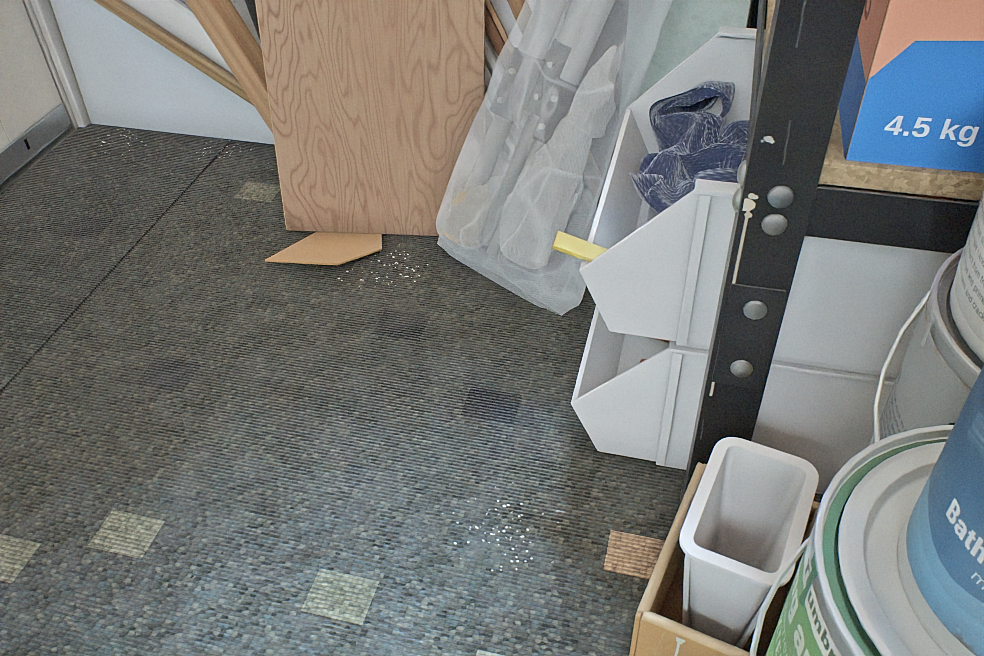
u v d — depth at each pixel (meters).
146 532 0.840
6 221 1.234
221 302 1.093
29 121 1.330
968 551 0.306
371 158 1.125
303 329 1.051
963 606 0.316
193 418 0.949
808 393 0.768
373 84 1.074
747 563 0.716
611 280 0.740
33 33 1.312
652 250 0.709
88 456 0.914
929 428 0.406
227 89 1.327
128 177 1.311
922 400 0.481
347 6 1.028
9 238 1.203
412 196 1.149
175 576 0.804
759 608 0.614
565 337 1.027
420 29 1.035
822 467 0.824
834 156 0.560
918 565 0.340
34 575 0.809
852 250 0.662
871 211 0.565
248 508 0.858
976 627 0.314
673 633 0.618
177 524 0.847
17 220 1.235
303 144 1.123
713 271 0.708
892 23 0.495
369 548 0.820
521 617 0.763
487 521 0.839
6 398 0.980
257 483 0.881
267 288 1.111
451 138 1.102
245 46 1.183
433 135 1.102
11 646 0.757
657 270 0.721
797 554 0.456
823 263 0.676
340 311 1.073
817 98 0.521
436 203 1.151
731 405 0.705
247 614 0.773
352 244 1.157
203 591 0.792
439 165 1.123
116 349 1.034
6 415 0.960
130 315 1.080
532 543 0.819
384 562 0.808
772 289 0.619
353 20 1.036
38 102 1.343
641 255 0.715
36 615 0.779
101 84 1.382
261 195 1.269
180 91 1.352
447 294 1.091
